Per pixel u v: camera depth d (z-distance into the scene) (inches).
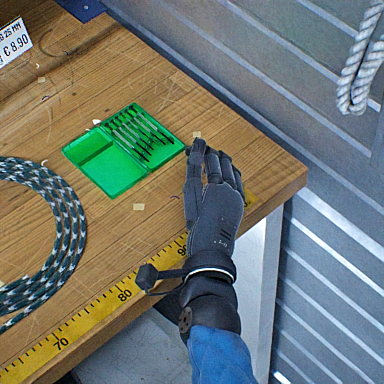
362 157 47.57
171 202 49.21
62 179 49.96
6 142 52.10
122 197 49.49
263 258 57.65
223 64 52.94
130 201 49.31
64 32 57.67
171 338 80.40
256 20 48.30
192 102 53.71
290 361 69.86
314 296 60.46
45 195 49.30
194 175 44.47
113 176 50.32
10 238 47.97
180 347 79.89
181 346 79.53
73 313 45.11
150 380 78.10
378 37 41.45
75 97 54.16
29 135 52.39
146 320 81.71
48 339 44.18
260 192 49.50
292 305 63.76
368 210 49.90
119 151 51.42
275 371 73.55
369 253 52.28
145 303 46.29
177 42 55.58
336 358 63.12
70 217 48.73
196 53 54.59
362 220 50.91
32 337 44.33
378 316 55.49
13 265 46.93
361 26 31.22
